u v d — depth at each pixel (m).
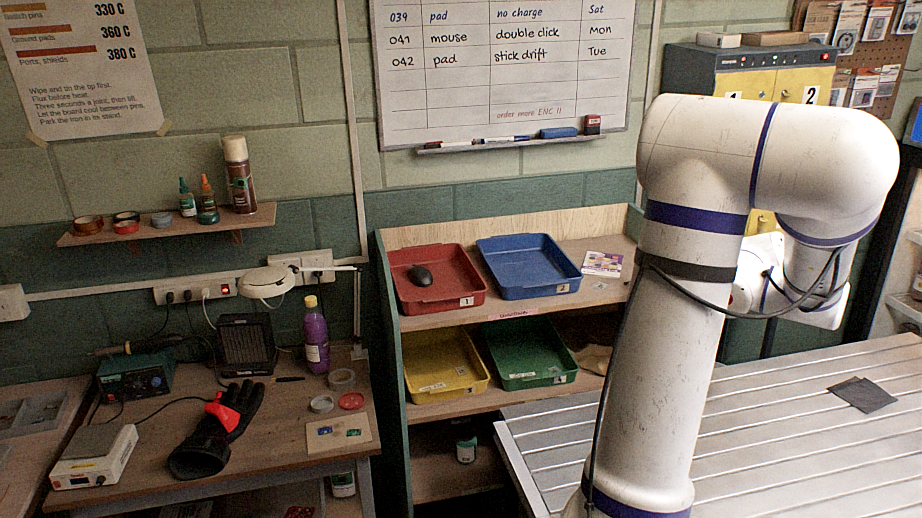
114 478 1.360
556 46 1.674
